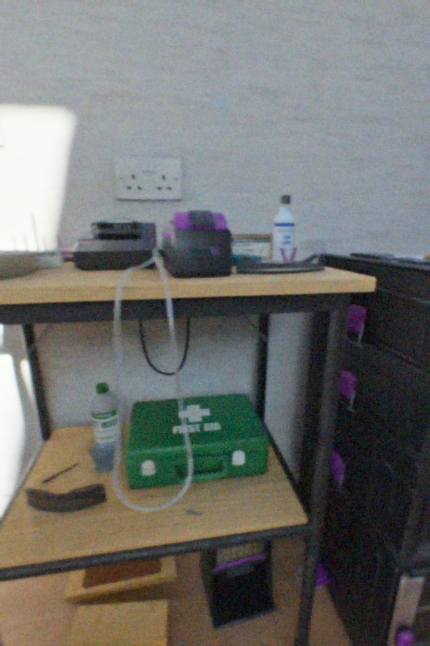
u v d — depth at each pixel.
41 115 0.653
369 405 0.570
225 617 0.717
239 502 0.589
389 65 0.730
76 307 0.385
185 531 0.532
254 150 0.735
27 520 0.553
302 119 0.733
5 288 0.349
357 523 0.625
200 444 0.613
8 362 0.781
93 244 0.496
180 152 0.712
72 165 0.686
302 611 0.614
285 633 0.695
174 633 0.695
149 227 0.628
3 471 0.860
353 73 0.723
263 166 0.748
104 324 0.793
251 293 0.394
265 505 0.582
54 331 0.778
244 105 0.706
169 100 0.681
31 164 0.674
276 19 0.670
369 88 0.737
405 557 0.519
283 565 0.837
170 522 0.549
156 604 0.710
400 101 0.755
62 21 0.616
